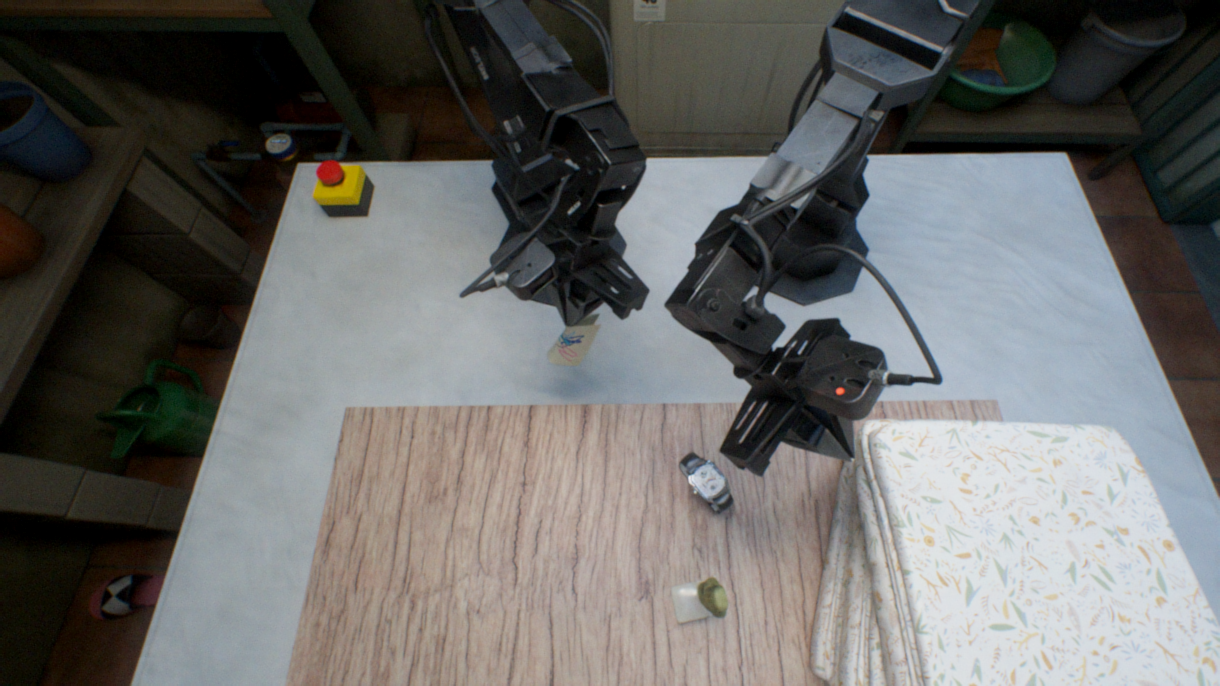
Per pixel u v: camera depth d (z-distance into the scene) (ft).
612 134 1.470
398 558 2.229
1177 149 5.663
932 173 3.040
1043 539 1.563
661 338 2.634
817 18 4.055
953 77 5.170
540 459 2.393
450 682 2.047
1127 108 5.562
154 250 4.595
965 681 1.383
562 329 2.659
